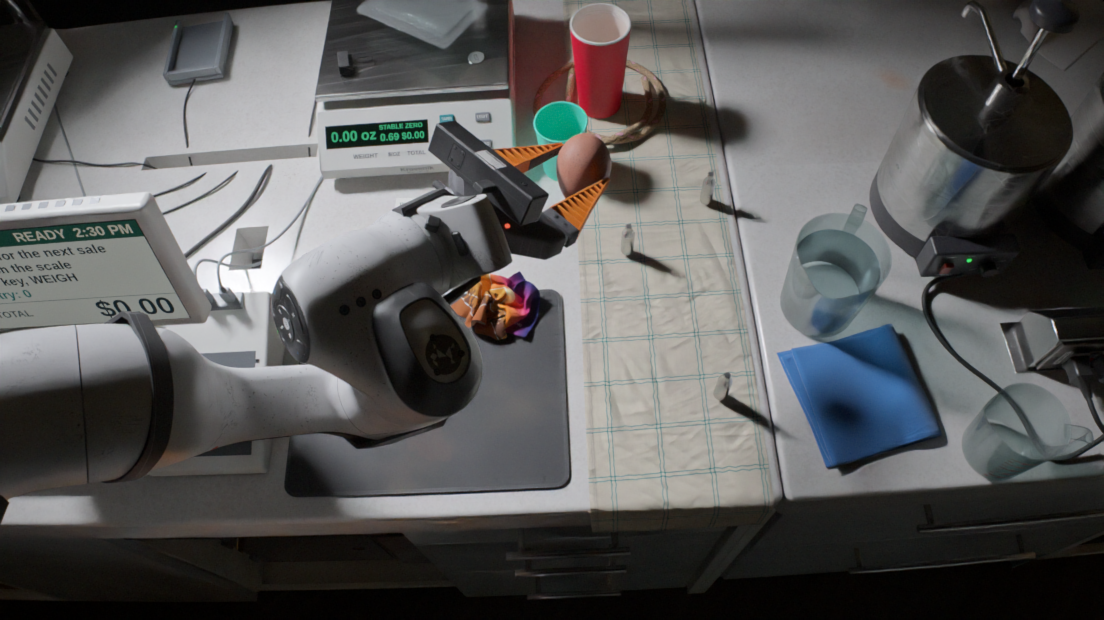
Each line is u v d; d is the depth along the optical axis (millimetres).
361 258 620
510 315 1022
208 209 1157
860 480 925
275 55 1310
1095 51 1256
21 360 464
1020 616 1640
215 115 1249
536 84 1250
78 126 1255
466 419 978
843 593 1685
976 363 990
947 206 953
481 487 936
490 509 926
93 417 475
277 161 1195
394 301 618
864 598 1677
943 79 932
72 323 877
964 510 1113
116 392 485
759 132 1186
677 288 1059
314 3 1371
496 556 1240
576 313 1048
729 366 1002
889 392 961
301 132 1222
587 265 1082
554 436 963
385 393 617
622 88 1176
